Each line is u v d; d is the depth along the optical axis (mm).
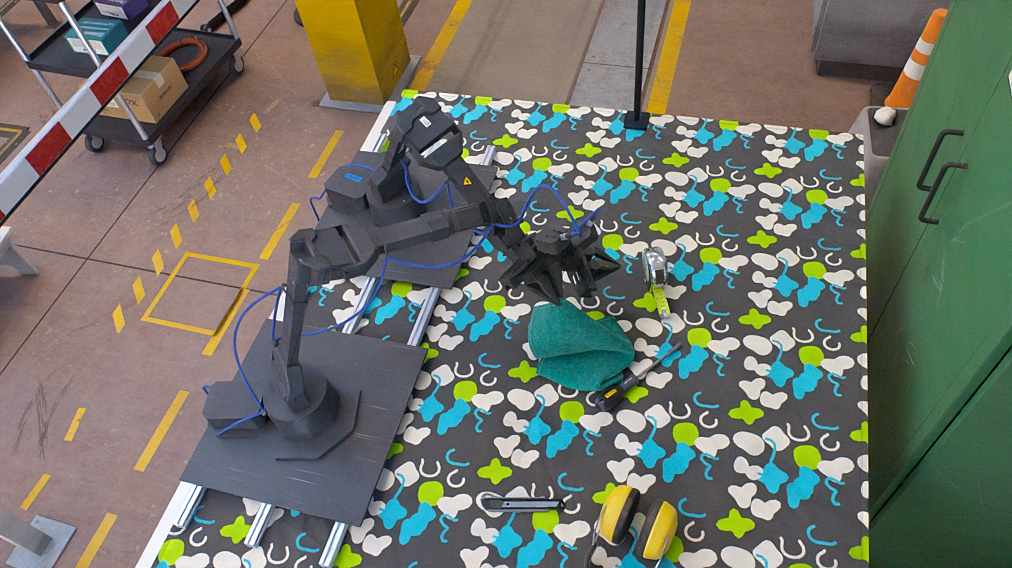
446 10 3848
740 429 1391
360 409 1469
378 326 1620
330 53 3244
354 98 3423
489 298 1635
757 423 1395
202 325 2756
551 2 3795
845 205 1692
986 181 1289
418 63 3591
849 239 1632
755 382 1446
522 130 1956
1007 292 1125
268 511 1366
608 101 3283
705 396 1439
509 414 1459
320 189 3132
